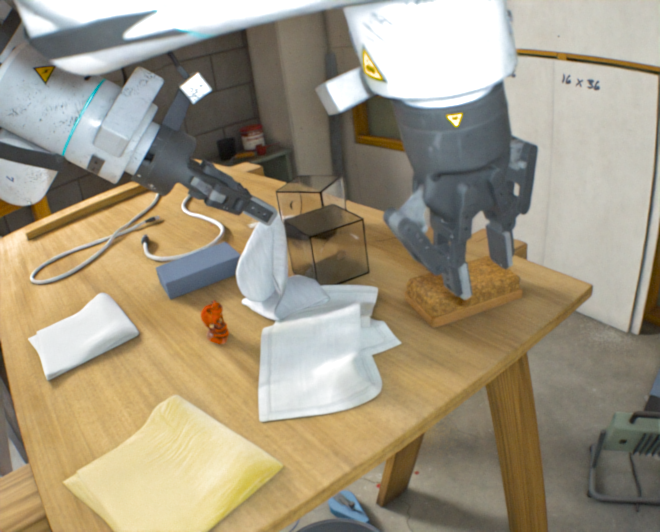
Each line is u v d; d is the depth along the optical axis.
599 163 1.616
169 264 0.751
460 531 1.175
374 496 1.310
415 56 0.261
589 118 1.583
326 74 2.569
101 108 0.474
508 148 0.326
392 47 0.263
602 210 1.669
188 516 0.386
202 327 0.638
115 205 1.168
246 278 0.628
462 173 0.349
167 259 0.824
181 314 0.673
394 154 2.505
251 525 0.379
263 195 1.044
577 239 1.793
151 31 0.201
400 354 0.545
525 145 0.373
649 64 1.328
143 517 0.384
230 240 0.864
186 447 0.450
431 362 0.527
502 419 0.780
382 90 0.294
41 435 0.488
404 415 0.467
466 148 0.310
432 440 1.454
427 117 0.301
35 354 0.632
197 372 0.560
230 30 0.214
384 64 0.276
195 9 0.185
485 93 0.297
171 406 0.484
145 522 0.380
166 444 0.458
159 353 0.600
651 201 1.511
